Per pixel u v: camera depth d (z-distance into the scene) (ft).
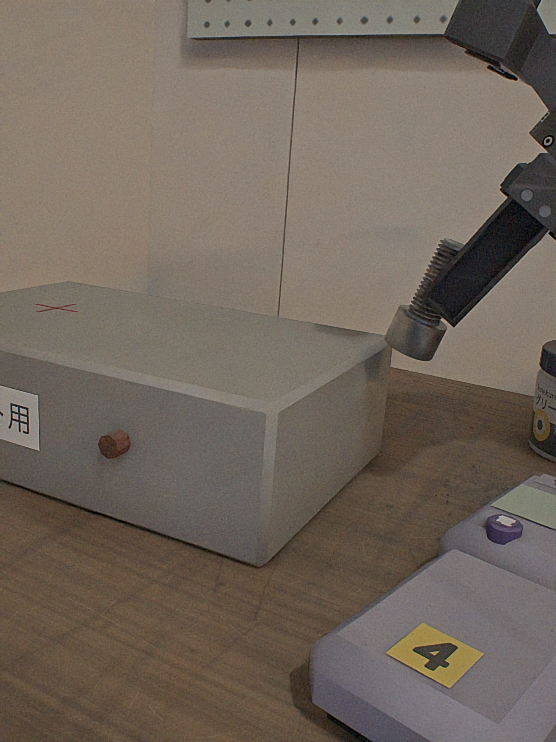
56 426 1.266
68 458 1.270
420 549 1.246
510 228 1.193
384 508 1.388
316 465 1.269
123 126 2.551
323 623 1.023
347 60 2.272
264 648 0.960
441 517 1.368
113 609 1.018
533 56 1.109
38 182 2.268
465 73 2.107
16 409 1.299
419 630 0.825
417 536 1.290
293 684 0.896
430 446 1.722
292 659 0.943
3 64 2.064
